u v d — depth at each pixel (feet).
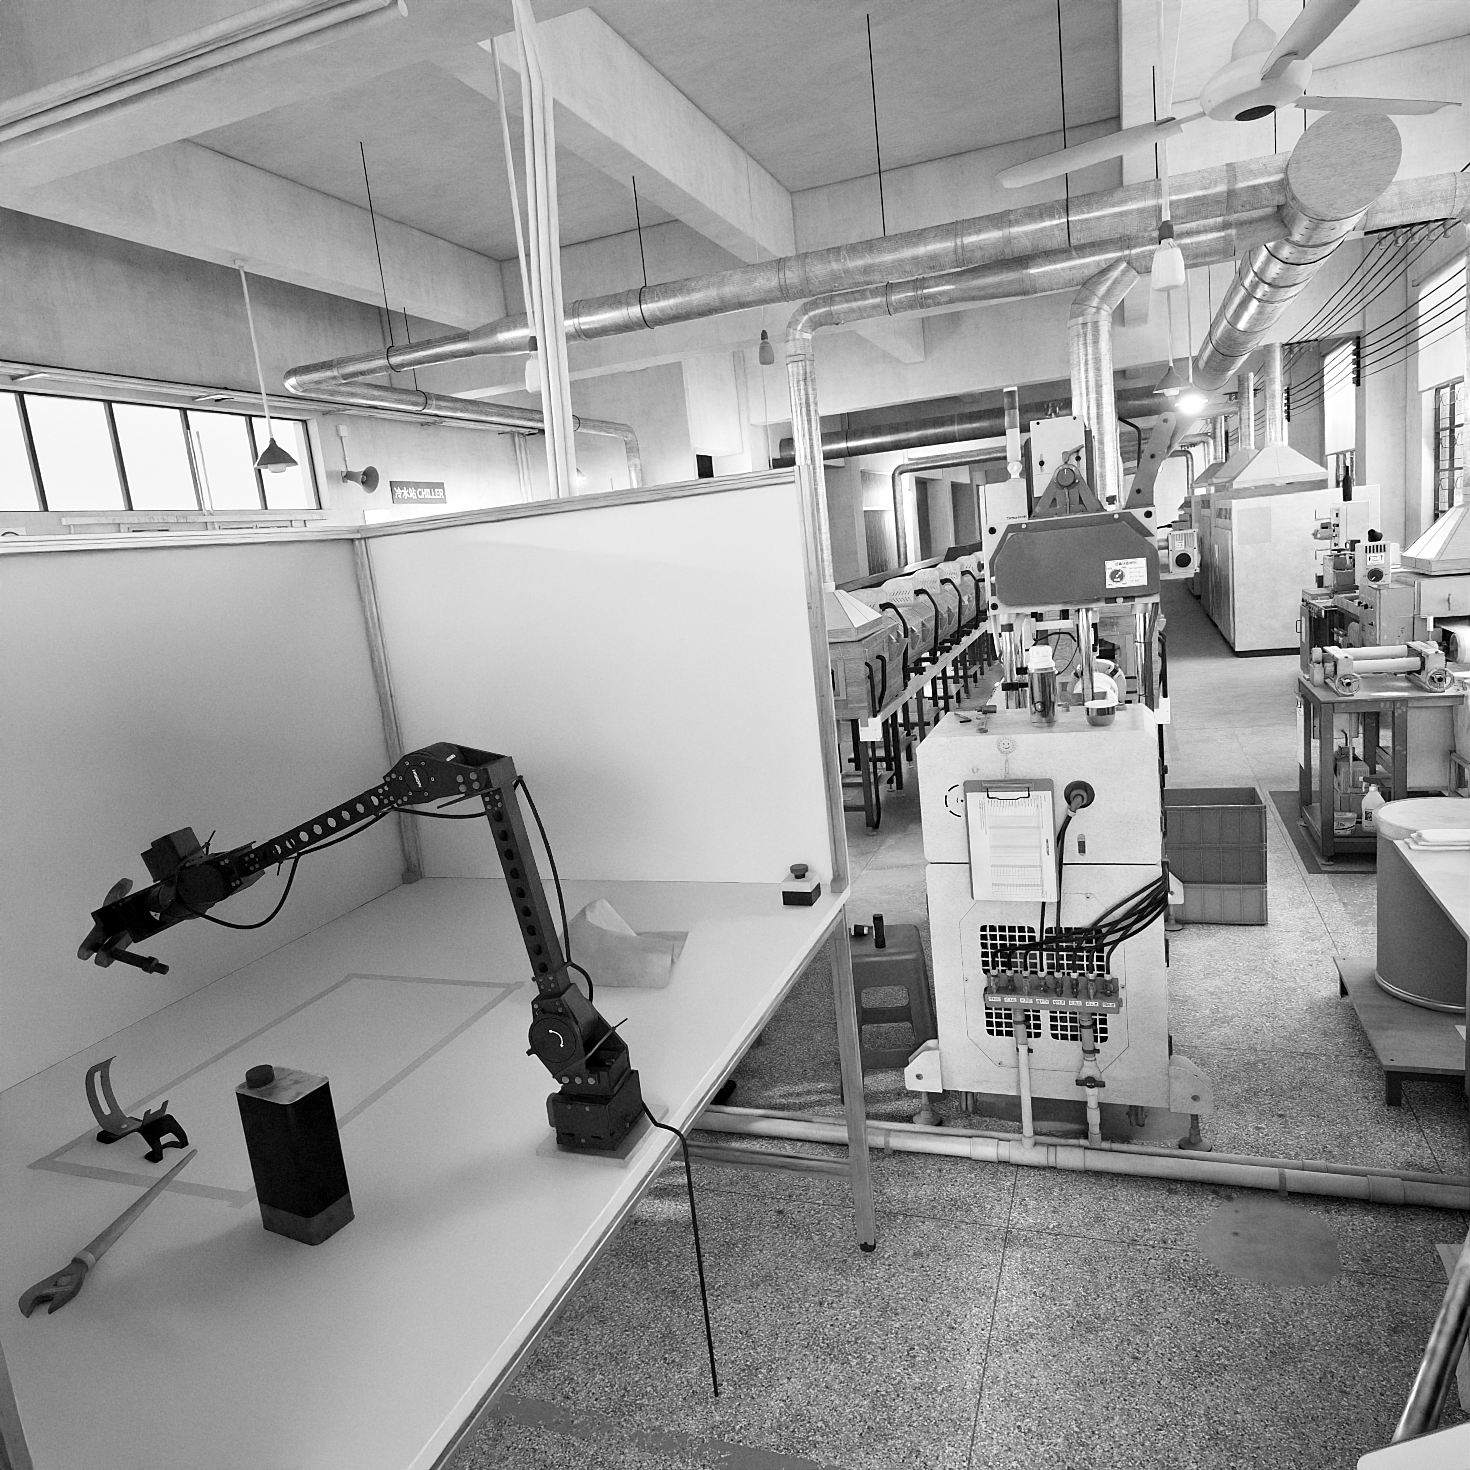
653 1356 7.436
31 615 6.163
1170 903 13.719
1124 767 8.642
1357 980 10.961
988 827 9.054
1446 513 17.020
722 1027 5.737
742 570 7.647
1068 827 8.900
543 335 8.726
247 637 7.644
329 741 8.374
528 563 8.262
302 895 8.051
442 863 9.173
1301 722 16.199
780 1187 9.223
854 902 16.152
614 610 8.080
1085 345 16.996
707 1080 5.252
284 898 5.036
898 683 21.521
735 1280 8.116
